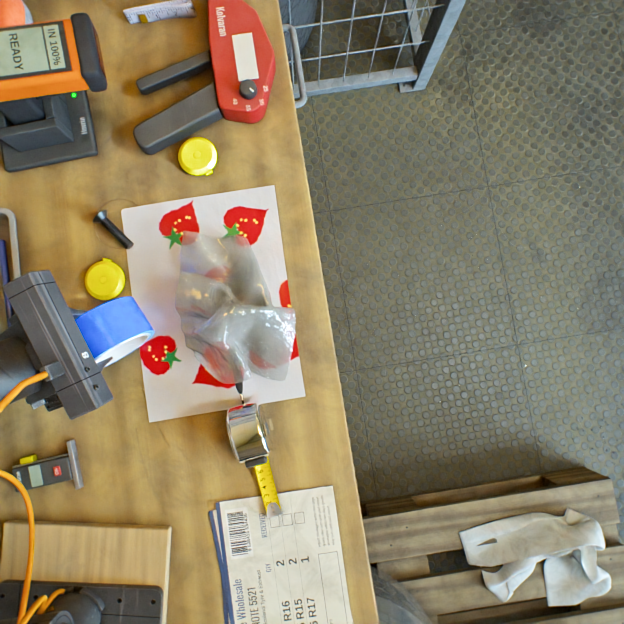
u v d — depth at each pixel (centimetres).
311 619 63.8
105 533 63.3
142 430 65.5
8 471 65.1
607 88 163.9
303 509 64.7
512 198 161.4
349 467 65.3
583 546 135.7
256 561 64.3
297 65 76.7
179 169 67.8
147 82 65.7
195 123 65.2
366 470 155.6
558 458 156.1
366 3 165.5
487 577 138.6
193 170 66.6
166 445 65.4
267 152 68.0
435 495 153.1
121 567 63.1
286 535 64.5
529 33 165.0
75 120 66.8
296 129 68.3
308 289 66.8
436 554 154.1
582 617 139.1
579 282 159.7
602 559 140.1
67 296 66.7
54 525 63.5
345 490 65.1
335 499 65.1
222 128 68.2
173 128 64.8
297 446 65.5
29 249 67.0
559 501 141.1
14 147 64.8
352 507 65.0
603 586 135.7
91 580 63.0
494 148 162.5
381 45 164.6
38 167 67.8
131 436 65.5
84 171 67.8
